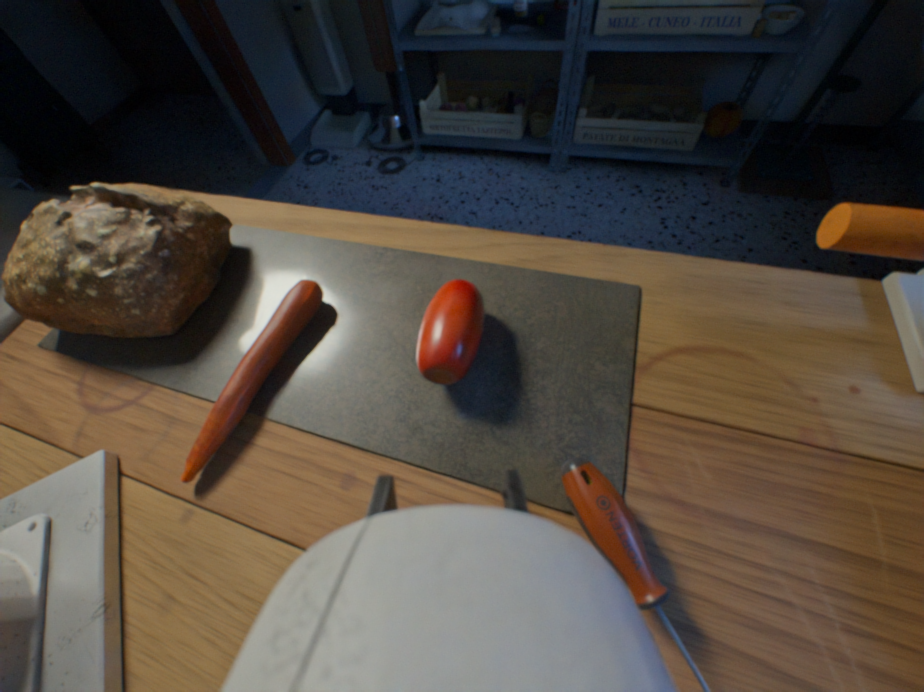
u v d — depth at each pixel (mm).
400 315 299
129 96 2622
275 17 1754
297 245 358
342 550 63
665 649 178
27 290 278
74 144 2123
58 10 2195
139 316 282
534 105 1731
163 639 204
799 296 268
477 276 311
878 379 231
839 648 170
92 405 291
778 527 198
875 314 254
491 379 260
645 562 178
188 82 2536
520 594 52
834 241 188
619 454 224
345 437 251
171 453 262
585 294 288
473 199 1708
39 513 235
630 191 1614
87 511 232
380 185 1846
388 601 51
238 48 1598
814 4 1300
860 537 191
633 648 52
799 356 245
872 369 235
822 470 209
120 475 259
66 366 316
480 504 221
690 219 1489
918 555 184
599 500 189
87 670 188
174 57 2401
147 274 279
